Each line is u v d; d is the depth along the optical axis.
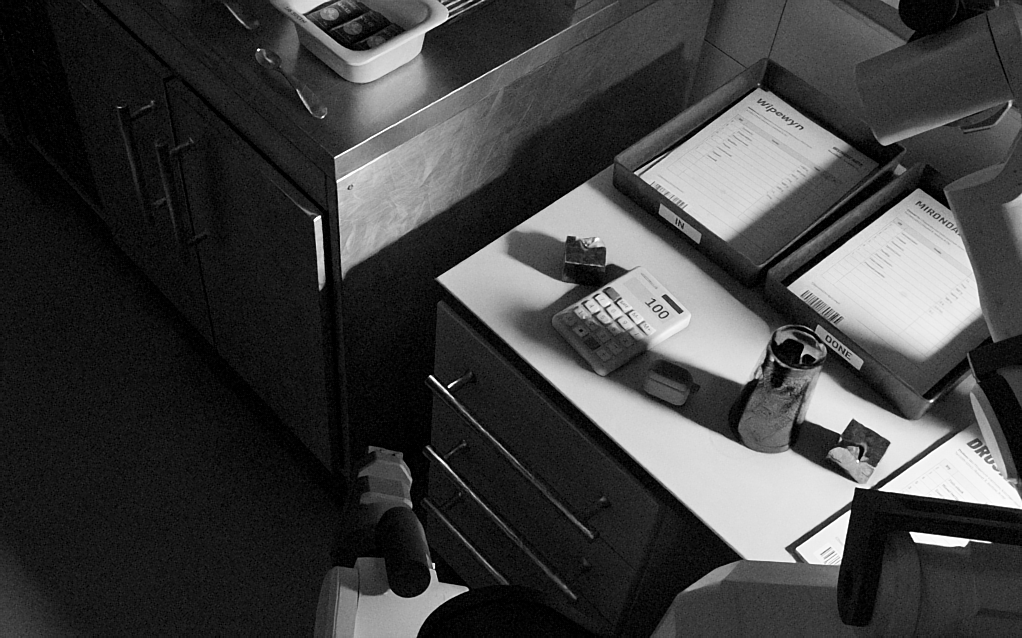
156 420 2.214
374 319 1.701
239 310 1.894
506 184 1.722
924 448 1.390
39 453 2.154
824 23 1.720
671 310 1.464
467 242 1.750
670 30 1.776
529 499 1.606
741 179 1.625
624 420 1.383
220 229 1.762
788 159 1.656
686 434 1.378
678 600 0.682
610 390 1.408
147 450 2.174
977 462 1.374
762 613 0.660
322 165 1.432
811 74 1.787
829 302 1.492
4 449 2.154
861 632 0.581
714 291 1.513
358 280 1.605
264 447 2.195
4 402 2.214
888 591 0.558
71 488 2.116
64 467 2.140
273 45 1.513
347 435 1.876
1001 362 0.884
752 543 1.297
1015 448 0.847
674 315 1.460
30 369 2.262
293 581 2.038
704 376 1.430
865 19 1.638
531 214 1.835
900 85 0.856
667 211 1.549
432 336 1.860
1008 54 0.822
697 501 1.324
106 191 2.108
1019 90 0.826
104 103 1.864
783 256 1.522
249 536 2.083
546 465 1.513
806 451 1.375
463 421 1.502
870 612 0.567
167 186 1.679
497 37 1.554
